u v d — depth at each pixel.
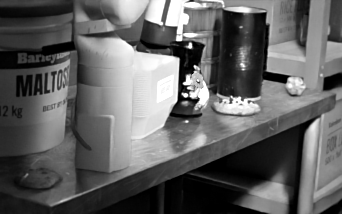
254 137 1.797
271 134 1.860
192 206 2.686
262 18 1.952
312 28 2.191
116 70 1.418
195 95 1.789
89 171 1.453
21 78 1.475
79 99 1.447
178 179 2.501
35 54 1.477
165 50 1.902
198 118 1.819
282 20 2.385
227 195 2.420
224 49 1.974
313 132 2.096
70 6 1.510
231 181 2.437
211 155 1.662
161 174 1.527
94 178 1.420
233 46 1.955
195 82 1.795
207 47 2.077
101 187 1.388
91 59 1.414
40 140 1.531
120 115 1.442
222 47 1.981
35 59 1.479
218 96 2.010
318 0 2.169
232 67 1.966
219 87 2.004
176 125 1.758
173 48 1.795
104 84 1.419
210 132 1.720
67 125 1.718
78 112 1.443
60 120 1.571
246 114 1.857
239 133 1.740
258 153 2.454
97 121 1.433
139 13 1.415
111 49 1.415
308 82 2.222
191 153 1.599
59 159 1.507
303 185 2.131
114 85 1.423
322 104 2.057
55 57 1.512
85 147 1.442
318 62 2.198
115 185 1.418
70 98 1.880
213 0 2.102
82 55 1.424
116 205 2.349
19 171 1.435
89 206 1.370
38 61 1.484
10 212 1.340
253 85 1.979
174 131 1.714
